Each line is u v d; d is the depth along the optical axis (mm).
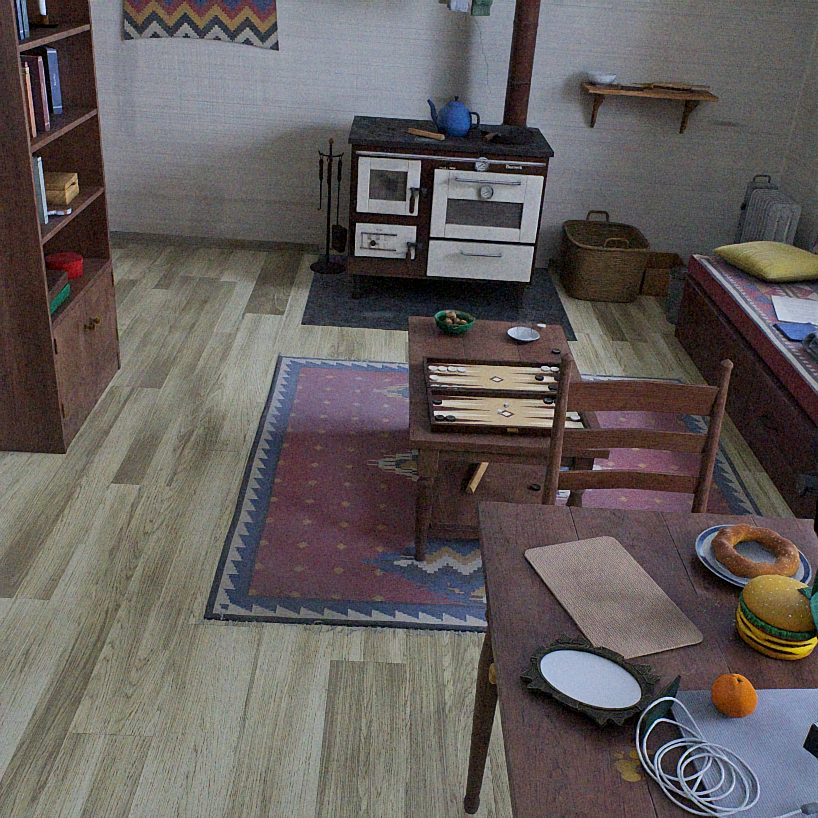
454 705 2261
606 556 1567
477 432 2563
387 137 4313
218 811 1950
